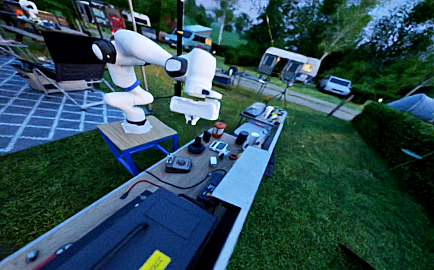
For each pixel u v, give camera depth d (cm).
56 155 129.4
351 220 144.9
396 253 125.3
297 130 314.8
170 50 1061.1
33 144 132.5
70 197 103.9
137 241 30.4
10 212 89.3
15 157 119.2
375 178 221.5
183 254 30.4
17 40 371.4
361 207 162.7
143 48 50.2
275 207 135.6
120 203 53.3
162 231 33.0
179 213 36.9
